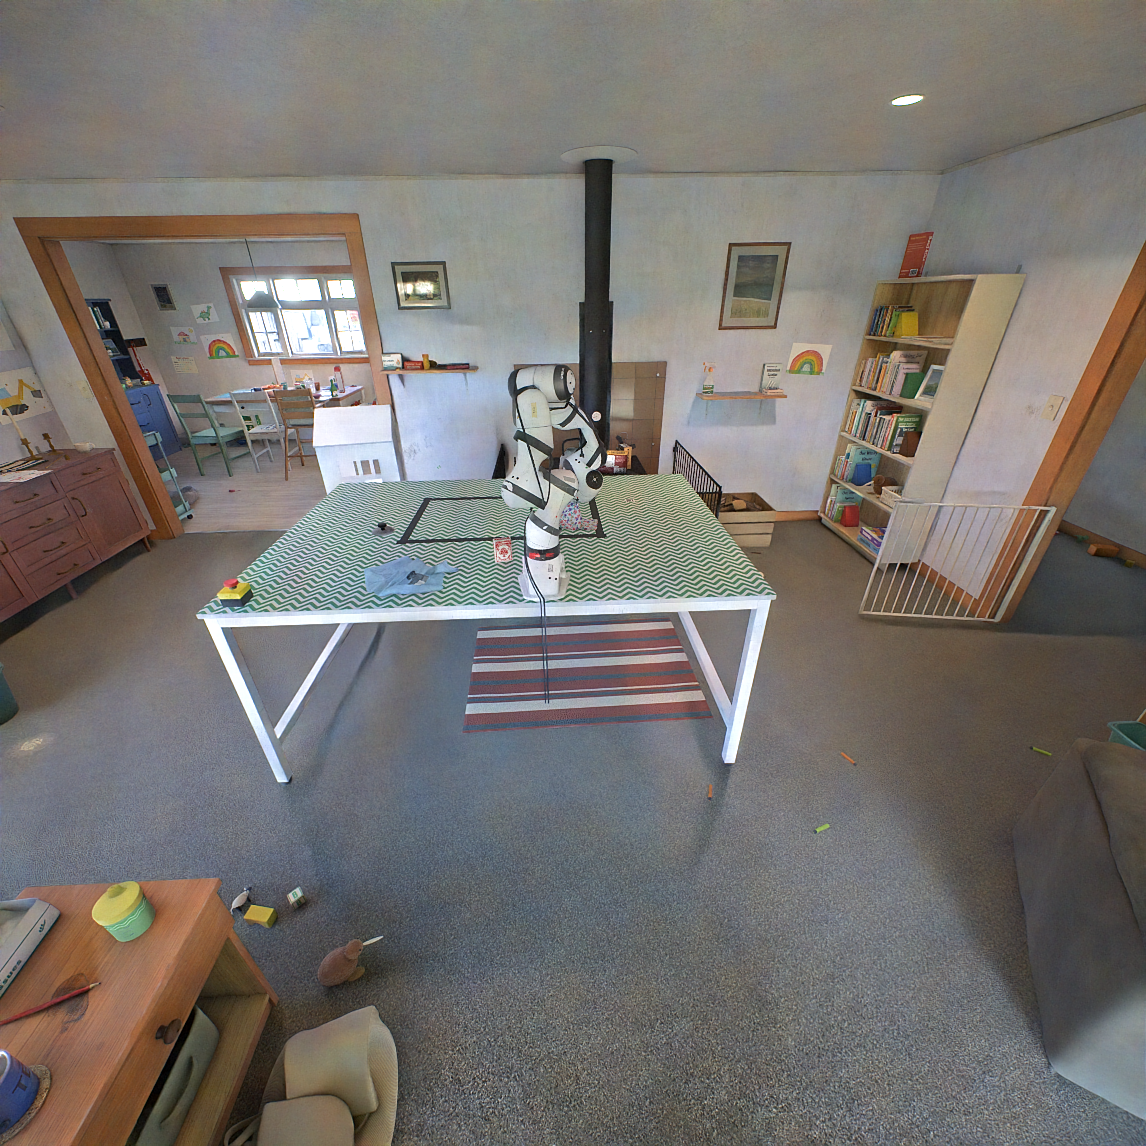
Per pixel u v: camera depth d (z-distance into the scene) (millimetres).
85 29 1380
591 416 3295
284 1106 1119
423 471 3959
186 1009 1027
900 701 2374
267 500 4924
